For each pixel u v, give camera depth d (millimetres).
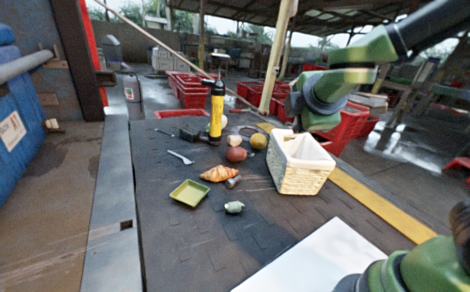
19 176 556
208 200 581
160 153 769
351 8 4166
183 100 3348
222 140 934
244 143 935
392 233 558
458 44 4675
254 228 514
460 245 194
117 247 425
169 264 408
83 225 460
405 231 562
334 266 437
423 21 173
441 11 164
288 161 571
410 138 3521
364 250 484
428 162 2722
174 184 623
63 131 789
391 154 2803
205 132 922
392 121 4101
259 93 3892
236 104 4024
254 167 766
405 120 4613
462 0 156
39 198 511
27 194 518
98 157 696
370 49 197
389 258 284
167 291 365
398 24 187
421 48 183
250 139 893
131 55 7016
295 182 627
